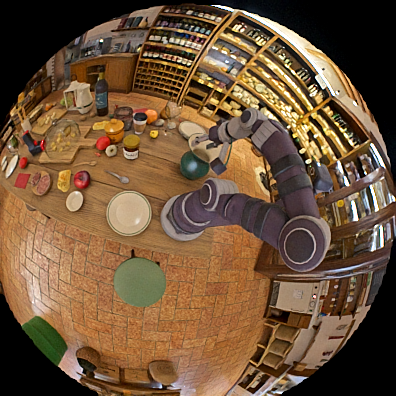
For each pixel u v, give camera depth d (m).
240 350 1.011
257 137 0.138
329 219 0.997
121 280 0.571
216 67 1.062
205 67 1.056
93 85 1.186
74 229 0.854
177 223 0.364
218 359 0.871
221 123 0.224
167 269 1.105
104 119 0.471
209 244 0.504
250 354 1.014
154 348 0.746
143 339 0.759
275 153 0.120
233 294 1.271
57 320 0.397
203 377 0.651
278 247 0.119
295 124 1.599
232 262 1.388
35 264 0.506
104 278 0.855
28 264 0.437
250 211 0.159
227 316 1.154
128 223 0.405
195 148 0.471
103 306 0.753
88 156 0.401
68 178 0.339
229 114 2.019
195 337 0.943
